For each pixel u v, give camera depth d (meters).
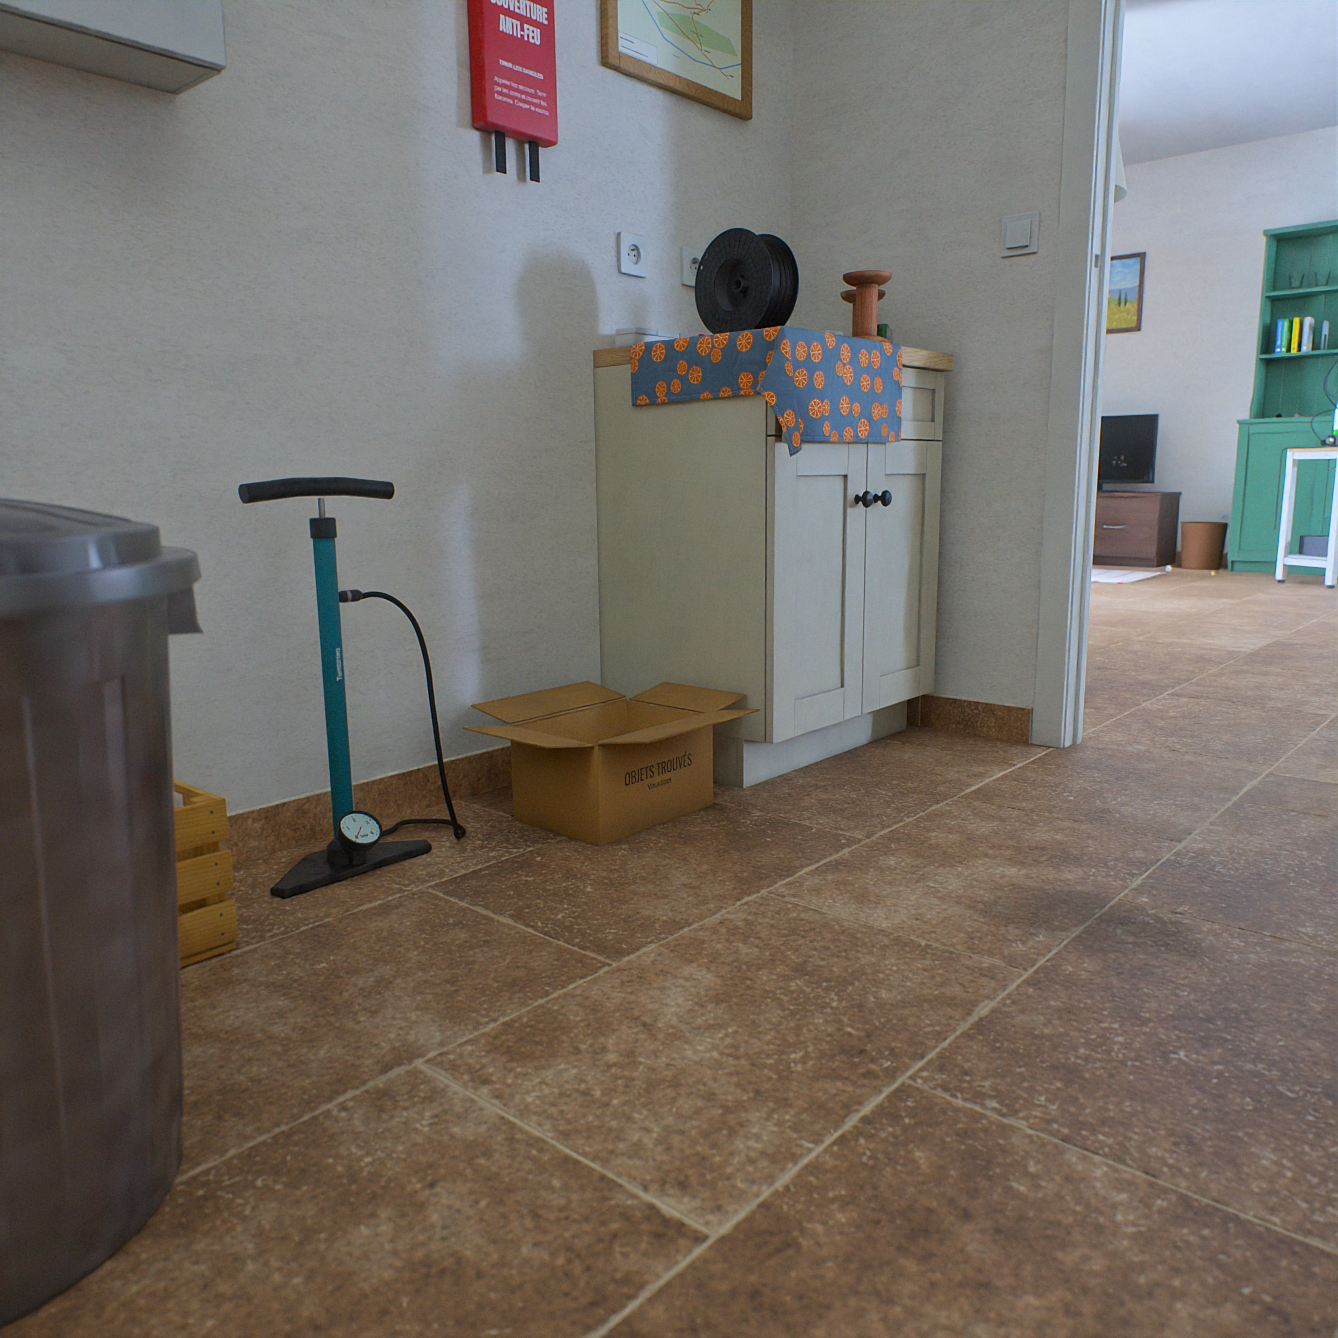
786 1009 1.243
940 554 2.526
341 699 1.648
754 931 1.455
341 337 1.784
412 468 1.916
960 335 2.416
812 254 2.634
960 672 2.536
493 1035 1.193
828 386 2.011
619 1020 1.222
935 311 2.447
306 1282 0.829
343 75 1.735
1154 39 4.839
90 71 1.453
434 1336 0.776
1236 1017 1.213
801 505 2.048
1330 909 1.506
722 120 2.430
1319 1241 0.861
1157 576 6.177
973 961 1.359
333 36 1.715
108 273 1.505
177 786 1.444
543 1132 1.016
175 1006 0.942
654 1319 0.789
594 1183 0.942
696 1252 0.859
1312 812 1.929
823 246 2.611
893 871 1.668
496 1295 0.814
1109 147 2.197
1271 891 1.572
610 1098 1.070
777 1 2.528
